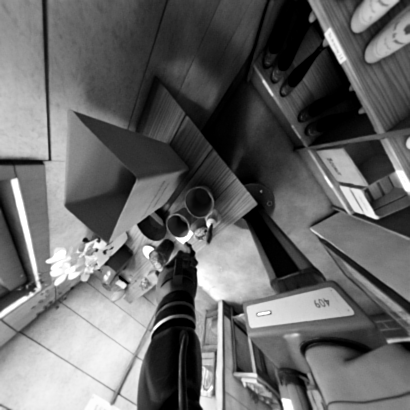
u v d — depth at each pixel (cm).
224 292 202.2
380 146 68.3
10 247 36.1
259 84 82.2
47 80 17.9
